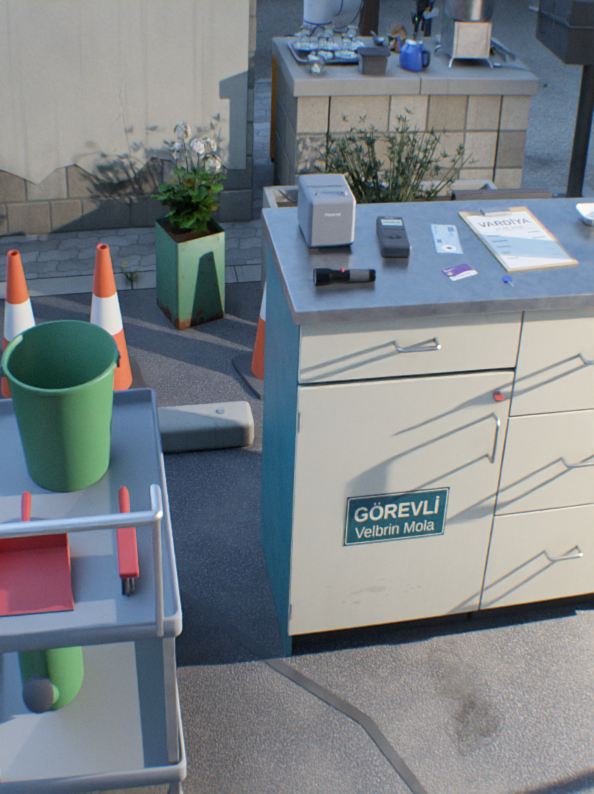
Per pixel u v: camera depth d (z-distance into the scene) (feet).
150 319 14.658
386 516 9.309
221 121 16.309
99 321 12.744
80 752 8.100
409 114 15.842
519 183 16.726
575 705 9.556
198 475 12.023
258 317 14.819
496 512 9.547
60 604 7.418
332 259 8.825
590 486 9.641
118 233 16.692
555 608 10.560
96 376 8.730
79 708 8.446
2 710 8.369
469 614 10.465
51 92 15.563
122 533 7.712
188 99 16.045
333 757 9.036
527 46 26.027
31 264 15.790
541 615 10.477
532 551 9.862
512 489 9.462
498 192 13.048
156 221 14.438
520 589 10.058
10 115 15.590
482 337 8.657
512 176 16.645
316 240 8.892
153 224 16.881
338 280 8.452
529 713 9.475
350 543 9.368
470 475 9.290
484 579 9.904
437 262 8.875
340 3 17.898
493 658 10.006
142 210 16.735
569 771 8.958
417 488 9.237
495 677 9.816
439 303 8.353
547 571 10.024
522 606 10.452
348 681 9.729
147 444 8.949
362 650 10.042
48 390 7.836
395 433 8.922
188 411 12.381
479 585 9.921
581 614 10.499
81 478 8.373
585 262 9.032
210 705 9.434
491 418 9.051
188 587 10.610
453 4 15.681
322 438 8.800
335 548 9.362
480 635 10.242
